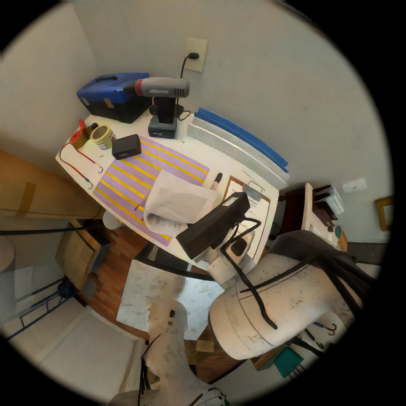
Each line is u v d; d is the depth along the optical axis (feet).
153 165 1.196
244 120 1.109
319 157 0.631
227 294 0.281
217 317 0.213
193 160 1.212
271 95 0.605
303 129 0.606
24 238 1.002
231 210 0.411
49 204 1.024
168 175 1.146
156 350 0.315
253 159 1.018
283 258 0.194
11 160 0.418
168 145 1.266
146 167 1.191
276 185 1.078
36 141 0.881
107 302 2.566
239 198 0.429
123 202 1.099
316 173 0.799
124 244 3.198
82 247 2.062
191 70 0.812
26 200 0.644
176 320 0.662
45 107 0.730
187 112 1.429
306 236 0.164
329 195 0.616
